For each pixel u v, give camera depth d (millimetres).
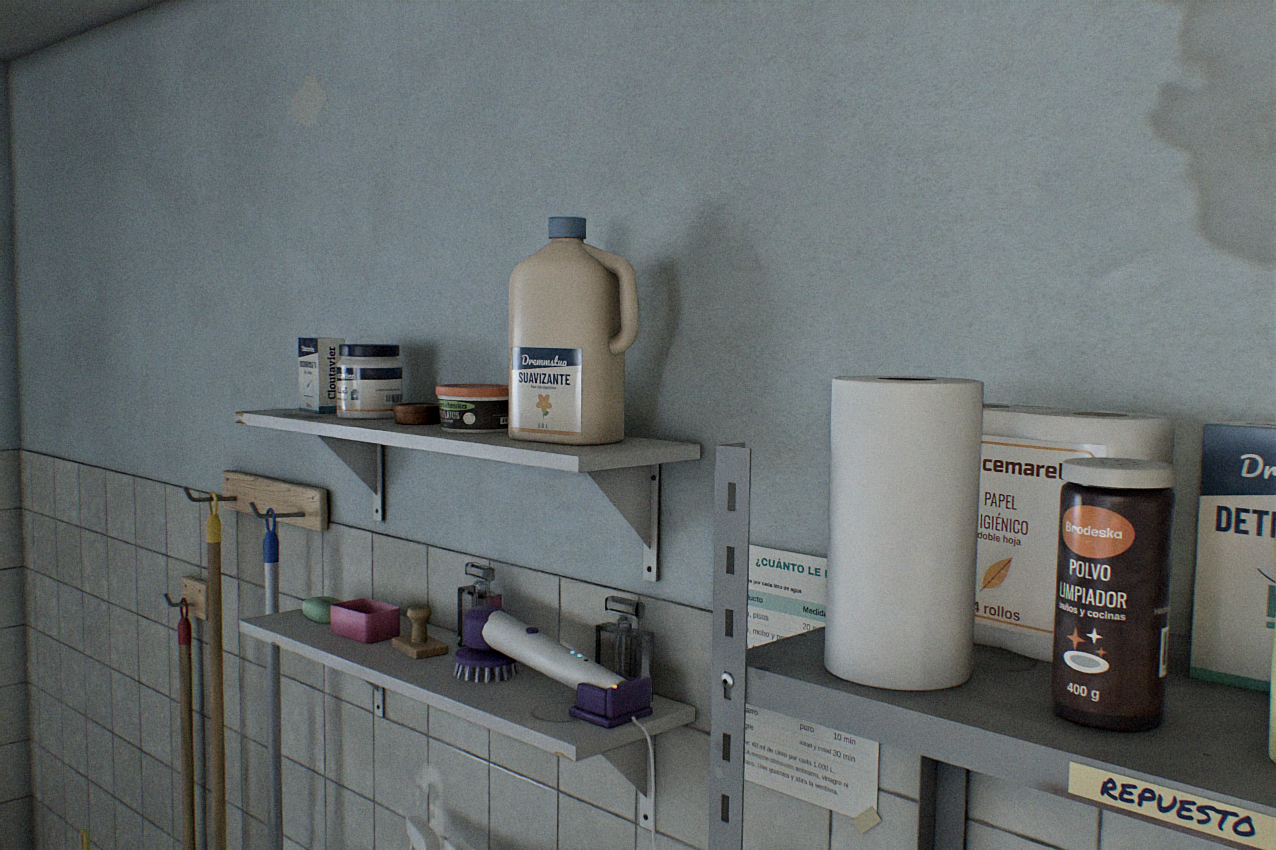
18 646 3063
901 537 868
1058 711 822
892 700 856
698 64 1411
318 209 2004
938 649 878
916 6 1208
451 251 1760
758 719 1397
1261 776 721
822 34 1289
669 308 1466
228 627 2304
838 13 1273
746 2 1357
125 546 2615
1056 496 944
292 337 2086
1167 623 801
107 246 2601
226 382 2262
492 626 1540
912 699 859
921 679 877
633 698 1399
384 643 1724
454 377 1772
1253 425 894
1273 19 982
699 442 1444
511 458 1369
